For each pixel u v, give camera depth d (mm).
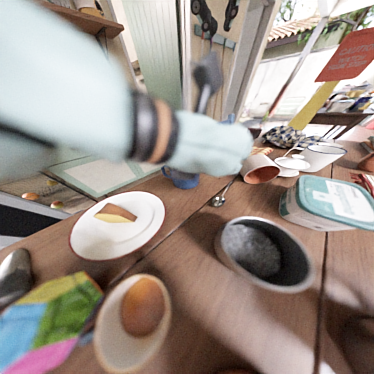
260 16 1554
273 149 458
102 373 95
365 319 105
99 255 158
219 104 1941
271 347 100
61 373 96
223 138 71
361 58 696
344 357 94
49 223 558
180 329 110
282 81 4072
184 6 930
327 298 122
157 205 230
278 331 106
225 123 582
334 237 172
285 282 99
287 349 99
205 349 101
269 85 4334
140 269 152
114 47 783
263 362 94
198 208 232
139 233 188
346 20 3052
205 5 233
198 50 1169
